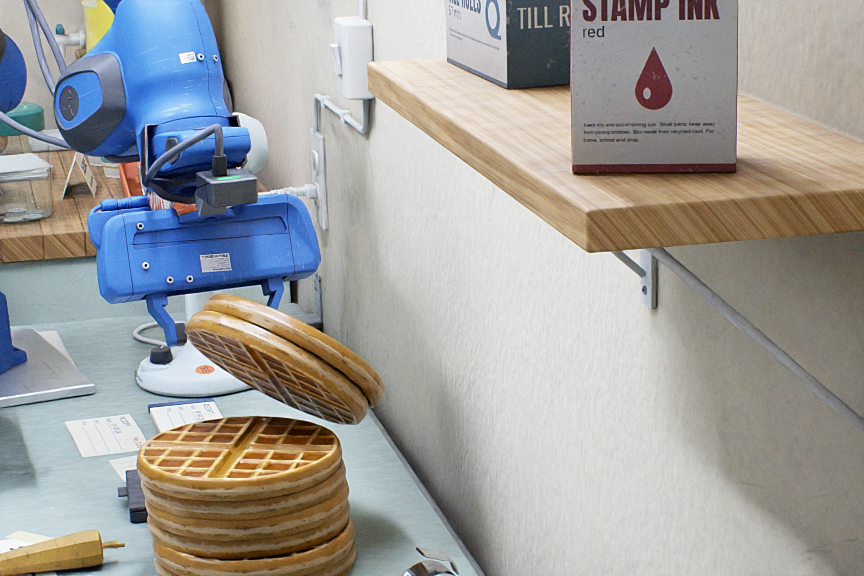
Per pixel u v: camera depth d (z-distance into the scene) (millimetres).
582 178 922
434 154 1898
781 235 882
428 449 2031
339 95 2347
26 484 2035
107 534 1897
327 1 2372
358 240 2306
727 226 875
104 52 1891
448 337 1903
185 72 1843
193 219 1833
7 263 2670
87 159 3160
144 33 1851
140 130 1853
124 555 1845
